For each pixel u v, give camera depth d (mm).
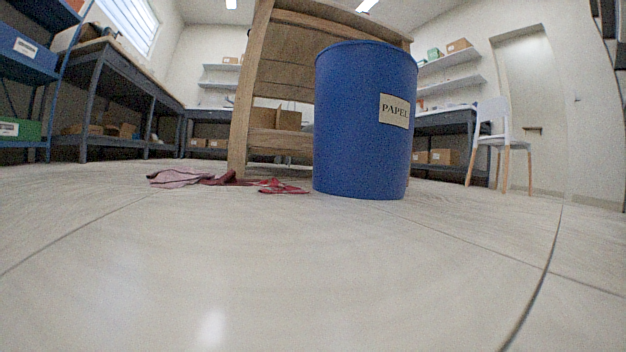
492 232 229
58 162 499
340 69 465
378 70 436
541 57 1424
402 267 148
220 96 3304
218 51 3128
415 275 133
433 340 65
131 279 74
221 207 284
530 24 887
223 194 383
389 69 438
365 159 470
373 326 81
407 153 511
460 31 1967
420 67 2614
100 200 180
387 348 65
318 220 276
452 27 2084
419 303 98
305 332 76
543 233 191
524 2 797
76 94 720
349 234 228
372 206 405
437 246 191
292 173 1241
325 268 144
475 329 63
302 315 89
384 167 476
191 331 59
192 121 3171
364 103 453
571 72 625
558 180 1505
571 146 818
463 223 287
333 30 766
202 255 133
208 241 161
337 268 146
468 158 1655
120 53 730
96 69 547
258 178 768
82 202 147
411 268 145
